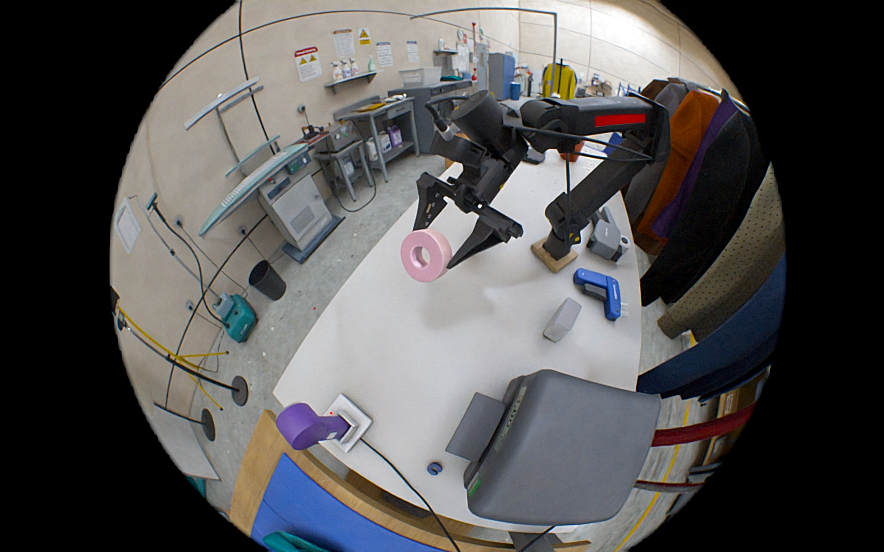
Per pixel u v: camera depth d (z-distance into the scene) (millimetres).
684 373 178
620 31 2557
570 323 314
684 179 283
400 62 2133
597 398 162
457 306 419
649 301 445
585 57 5176
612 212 579
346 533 107
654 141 188
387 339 383
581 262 463
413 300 432
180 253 720
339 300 438
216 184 938
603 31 3216
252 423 785
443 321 401
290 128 1417
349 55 1433
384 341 380
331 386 322
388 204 2110
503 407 243
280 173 1207
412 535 132
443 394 318
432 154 2799
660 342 1021
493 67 4582
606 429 136
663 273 373
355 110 1856
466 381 330
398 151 2422
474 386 324
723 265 142
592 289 391
